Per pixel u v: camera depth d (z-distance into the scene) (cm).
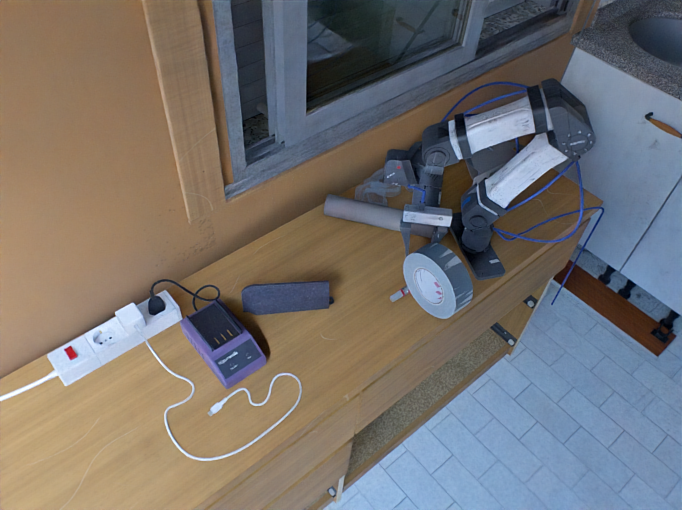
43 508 91.7
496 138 107.4
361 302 121.2
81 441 99.1
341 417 114.5
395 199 142.2
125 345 109.6
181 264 124.5
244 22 115.8
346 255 129.6
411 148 116.2
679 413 191.2
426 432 183.0
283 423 102.9
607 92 181.6
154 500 93.3
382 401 126.5
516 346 199.7
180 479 95.7
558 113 99.7
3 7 71.9
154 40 86.7
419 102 144.9
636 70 168.2
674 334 210.1
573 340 208.4
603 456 180.3
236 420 102.9
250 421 102.9
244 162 117.2
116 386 106.2
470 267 128.4
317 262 127.9
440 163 110.9
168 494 94.0
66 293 108.0
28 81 79.5
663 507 170.7
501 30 165.7
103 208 101.5
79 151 91.4
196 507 93.1
